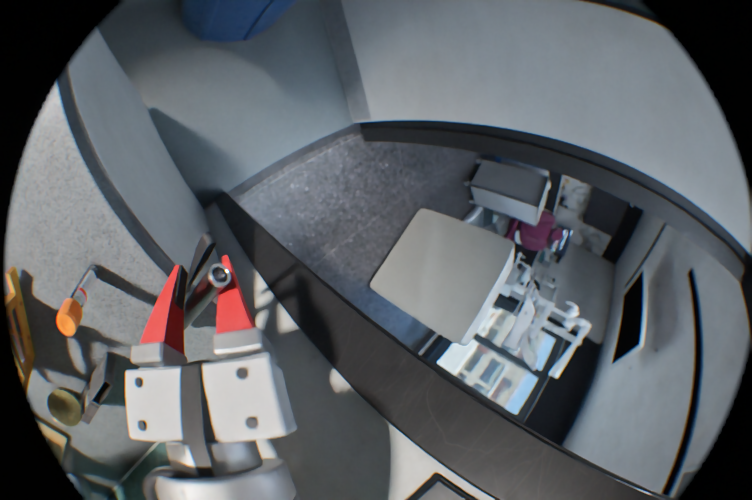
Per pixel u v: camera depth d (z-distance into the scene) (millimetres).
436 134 880
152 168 232
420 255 1734
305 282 297
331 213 1325
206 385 78
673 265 1033
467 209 2642
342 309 253
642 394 869
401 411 166
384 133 1083
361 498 123
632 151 312
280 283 308
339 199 1320
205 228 496
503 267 1388
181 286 119
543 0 176
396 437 159
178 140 570
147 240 131
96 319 87
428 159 1727
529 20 264
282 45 629
